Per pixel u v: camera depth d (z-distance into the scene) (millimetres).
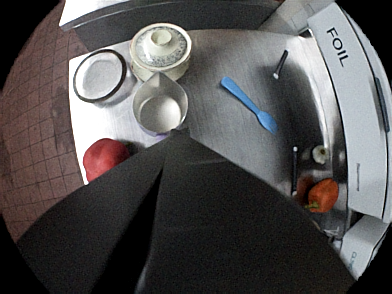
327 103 390
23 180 999
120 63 299
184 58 268
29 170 1017
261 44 375
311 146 406
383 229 195
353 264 222
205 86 352
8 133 944
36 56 970
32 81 986
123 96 324
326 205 339
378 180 185
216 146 359
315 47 354
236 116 365
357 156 233
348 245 251
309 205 372
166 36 244
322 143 414
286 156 390
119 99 322
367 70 162
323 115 414
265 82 377
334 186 349
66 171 1096
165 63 259
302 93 398
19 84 946
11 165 962
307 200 409
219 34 355
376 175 189
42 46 975
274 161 384
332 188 345
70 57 1059
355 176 242
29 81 977
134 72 307
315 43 347
